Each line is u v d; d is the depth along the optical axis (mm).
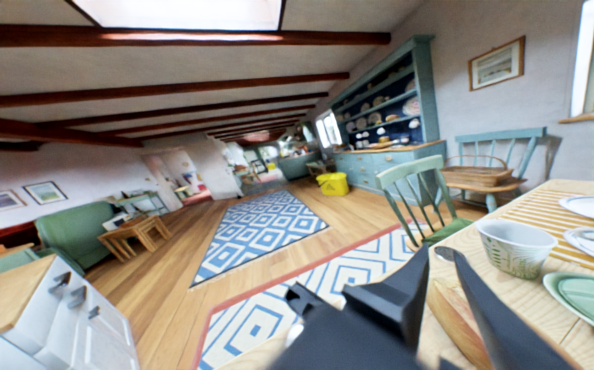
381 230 1263
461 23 1039
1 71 989
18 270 669
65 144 2856
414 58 1205
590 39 772
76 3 711
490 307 65
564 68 794
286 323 729
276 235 1534
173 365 665
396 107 1696
